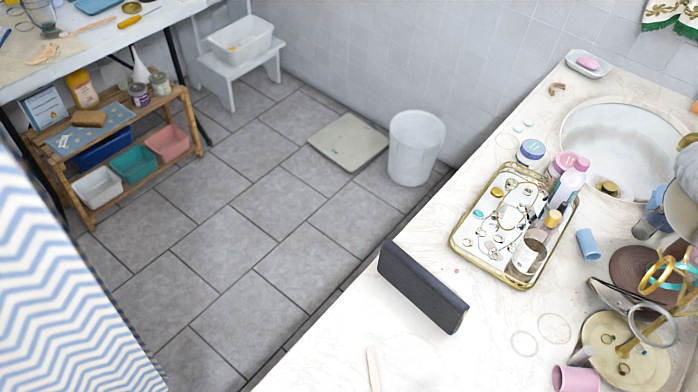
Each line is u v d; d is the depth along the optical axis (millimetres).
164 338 1722
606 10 1504
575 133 1434
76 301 558
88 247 1939
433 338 891
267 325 1775
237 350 1709
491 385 843
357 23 2188
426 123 2203
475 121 2083
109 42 1587
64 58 1510
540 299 956
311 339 876
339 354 862
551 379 855
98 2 1718
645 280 774
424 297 887
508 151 1217
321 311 1822
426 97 2182
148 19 1674
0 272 461
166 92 1930
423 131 2240
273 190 2182
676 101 1388
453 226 1057
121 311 650
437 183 2269
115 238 1973
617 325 920
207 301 1822
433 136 2212
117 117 1845
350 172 2279
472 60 1915
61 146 1733
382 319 909
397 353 869
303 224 2072
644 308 948
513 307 941
